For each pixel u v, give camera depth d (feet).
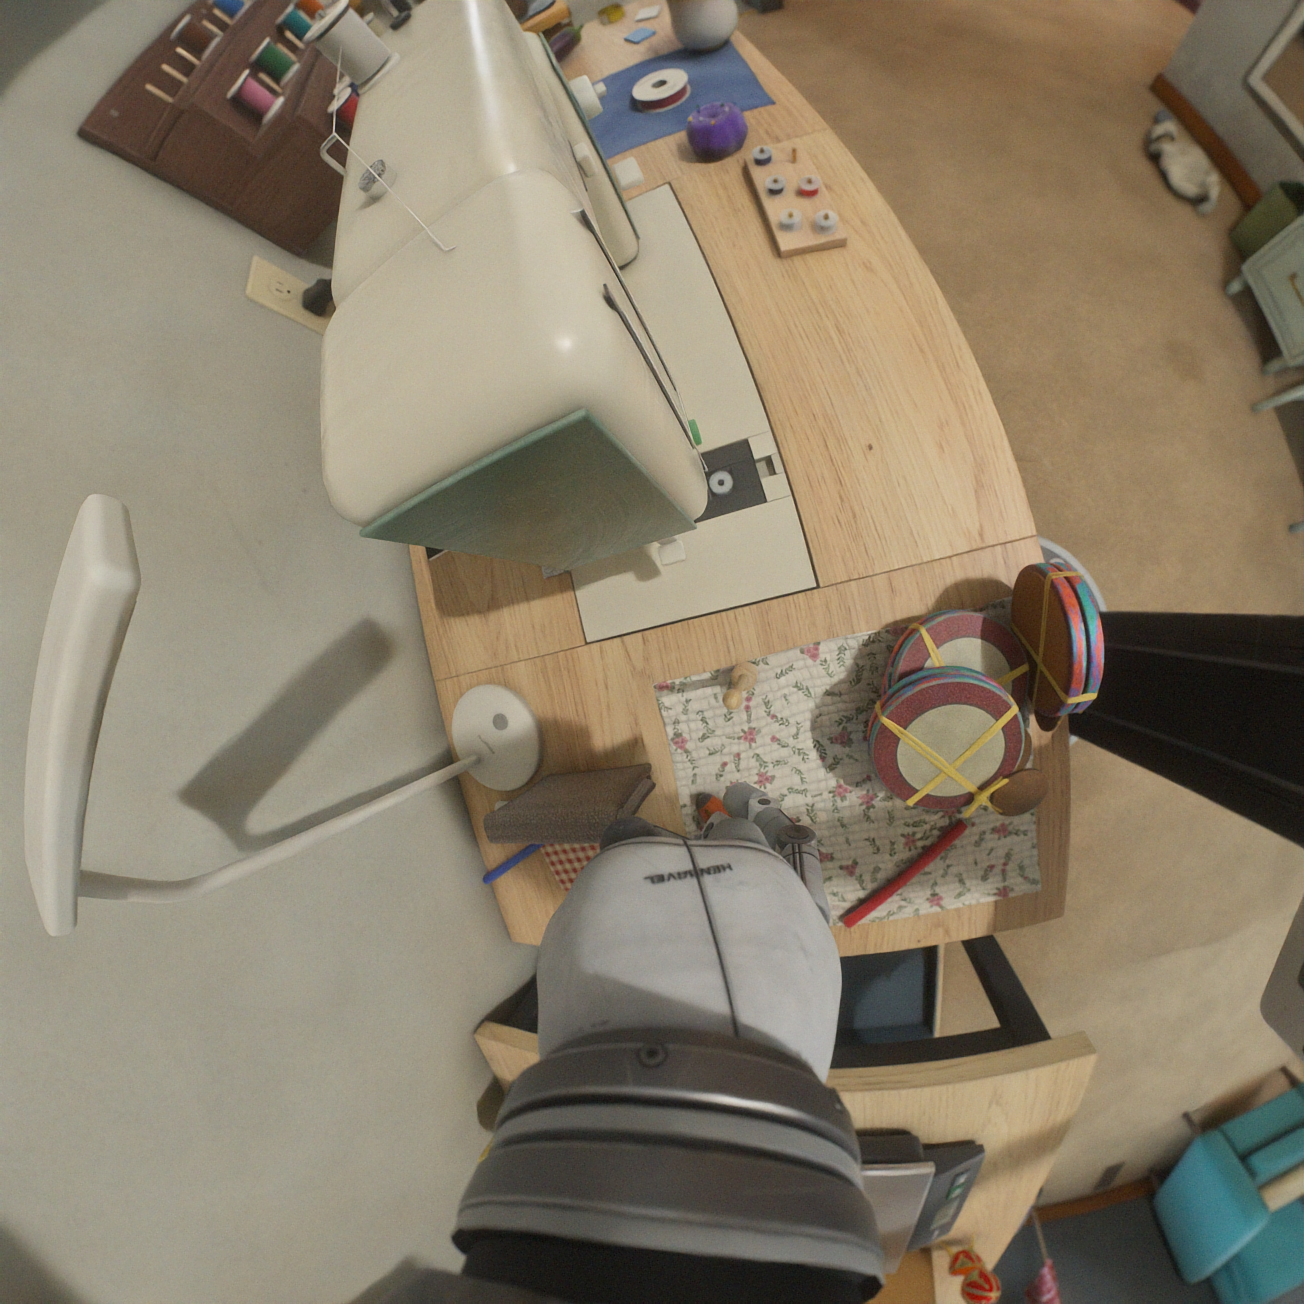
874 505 0.941
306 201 0.869
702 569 1.109
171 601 0.702
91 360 0.494
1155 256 1.654
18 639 0.381
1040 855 0.802
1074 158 1.750
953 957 2.828
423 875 1.206
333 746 1.051
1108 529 2.278
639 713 1.196
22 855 0.309
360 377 0.345
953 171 2.313
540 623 1.296
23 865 0.305
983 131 2.075
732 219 0.991
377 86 0.368
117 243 0.477
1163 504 2.040
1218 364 1.580
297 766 0.932
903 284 0.846
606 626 1.217
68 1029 0.252
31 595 0.411
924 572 0.907
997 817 0.851
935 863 0.912
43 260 0.316
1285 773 0.438
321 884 0.886
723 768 1.114
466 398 0.305
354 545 1.268
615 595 1.202
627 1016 0.170
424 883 1.198
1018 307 2.352
